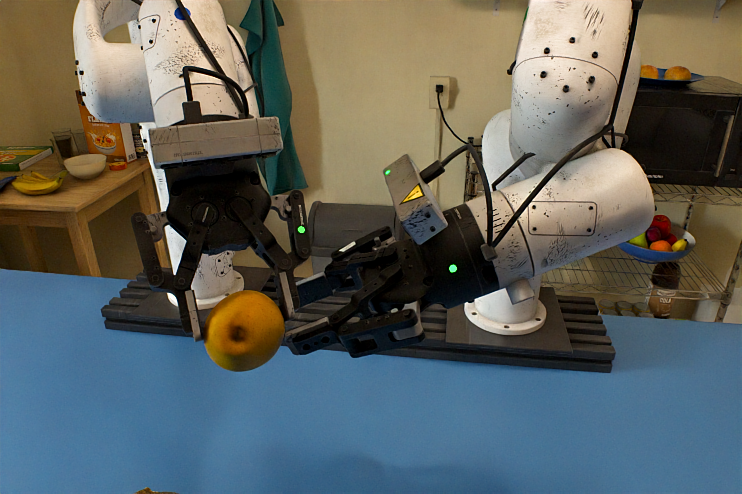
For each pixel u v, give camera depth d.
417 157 2.110
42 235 2.527
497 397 0.728
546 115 0.373
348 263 0.448
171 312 0.834
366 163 2.149
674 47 1.806
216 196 0.426
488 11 1.840
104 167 1.946
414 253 0.435
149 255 0.397
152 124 0.724
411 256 0.433
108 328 0.868
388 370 0.781
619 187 0.383
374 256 0.442
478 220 0.397
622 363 0.791
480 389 0.743
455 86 1.969
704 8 1.738
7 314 0.908
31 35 2.091
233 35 0.759
